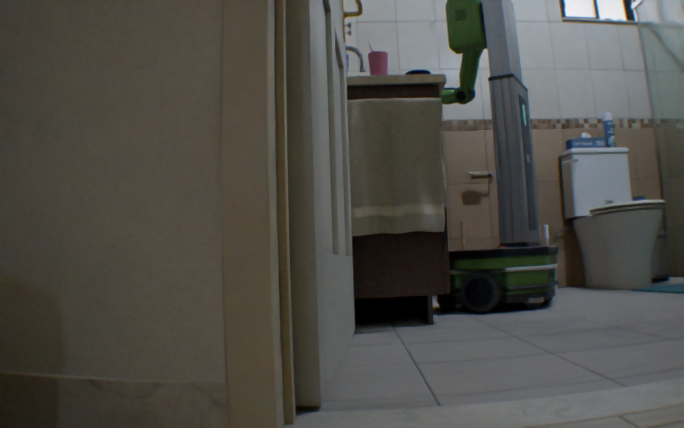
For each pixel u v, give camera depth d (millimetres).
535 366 1061
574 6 3662
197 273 694
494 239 3421
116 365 681
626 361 1009
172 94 720
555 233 3420
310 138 866
